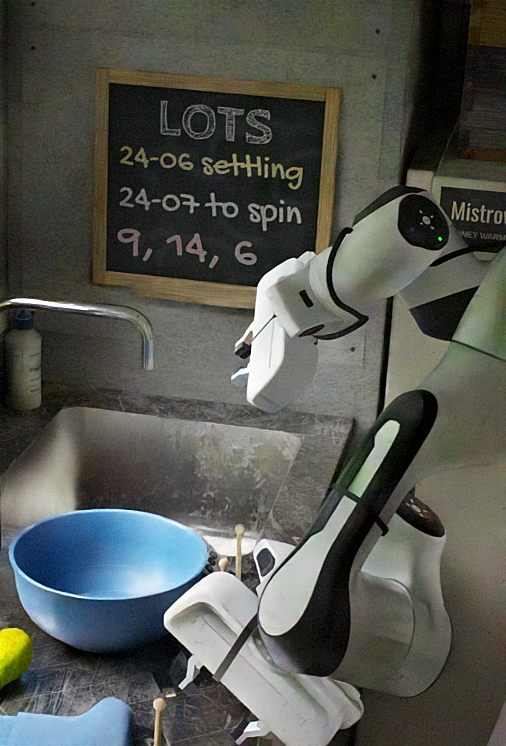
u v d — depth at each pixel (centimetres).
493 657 269.6
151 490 260.5
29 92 251.9
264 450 253.9
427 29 264.8
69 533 195.1
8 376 253.8
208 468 257.0
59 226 258.8
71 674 178.9
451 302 171.5
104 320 262.9
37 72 250.5
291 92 241.6
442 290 171.7
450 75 302.4
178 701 174.6
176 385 264.7
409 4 235.5
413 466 127.9
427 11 260.5
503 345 129.1
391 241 163.3
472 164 254.5
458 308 171.3
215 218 251.9
